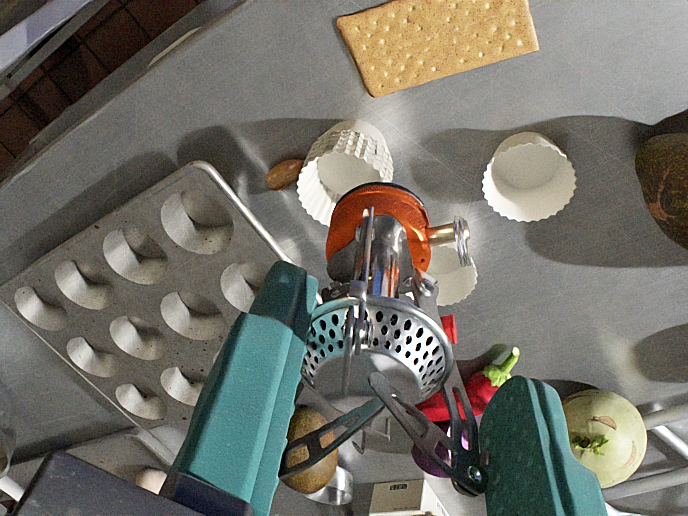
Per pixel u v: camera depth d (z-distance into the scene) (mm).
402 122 473
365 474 802
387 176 454
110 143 569
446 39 416
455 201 504
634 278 497
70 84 1620
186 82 505
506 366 586
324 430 149
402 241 173
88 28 1494
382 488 796
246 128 518
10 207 665
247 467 92
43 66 1605
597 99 413
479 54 417
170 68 500
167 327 667
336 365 144
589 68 401
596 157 441
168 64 498
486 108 445
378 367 142
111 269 633
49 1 722
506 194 474
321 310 144
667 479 613
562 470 119
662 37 371
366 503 849
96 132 565
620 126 420
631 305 515
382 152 464
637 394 578
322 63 461
